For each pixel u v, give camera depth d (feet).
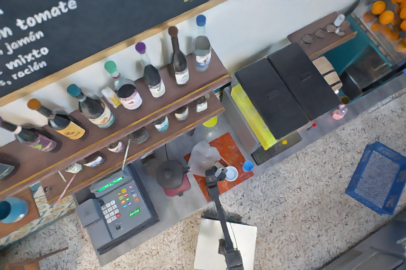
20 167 3.391
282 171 9.075
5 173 3.206
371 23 5.156
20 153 3.440
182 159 6.162
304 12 4.666
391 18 5.036
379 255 6.734
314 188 8.933
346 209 8.760
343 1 5.120
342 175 9.065
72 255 8.271
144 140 4.676
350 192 8.607
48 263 8.202
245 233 6.259
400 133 9.505
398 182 8.779
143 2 2.580
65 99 3.322
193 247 8.381
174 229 8.519
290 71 4.421
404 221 7.922
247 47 4.718
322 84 4.364
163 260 8.267
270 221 8.626
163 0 2.691
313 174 9.061
